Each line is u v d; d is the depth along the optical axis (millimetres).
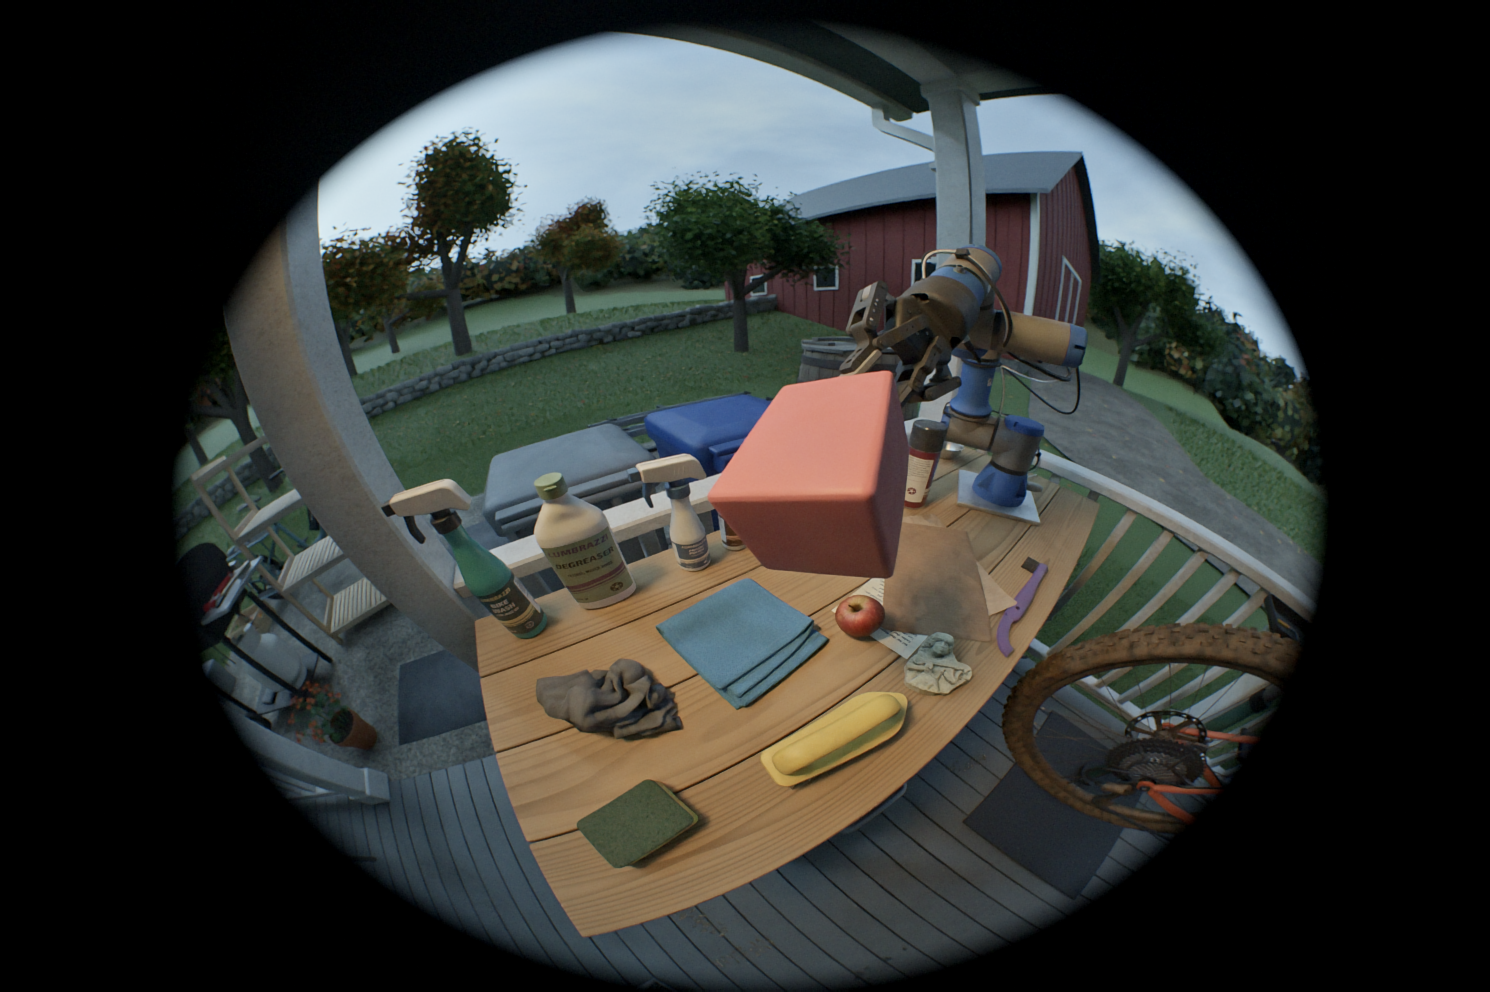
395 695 873
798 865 522
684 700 336
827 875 483
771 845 188
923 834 555
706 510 646
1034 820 478
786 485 142
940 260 704
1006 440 569
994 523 595
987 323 305
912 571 497
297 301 118
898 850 524
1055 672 399
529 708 309
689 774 257
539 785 225
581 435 1032
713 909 390
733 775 257
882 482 137
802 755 217
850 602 394
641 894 134
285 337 125
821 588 484
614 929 92
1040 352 288
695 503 623
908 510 649
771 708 326
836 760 242
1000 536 559
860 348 235
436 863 316
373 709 775
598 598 443
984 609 414
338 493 250
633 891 136
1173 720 463
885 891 405
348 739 522
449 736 788
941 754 790
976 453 893
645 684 312
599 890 131
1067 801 357
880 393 171
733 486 156
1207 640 178
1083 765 578
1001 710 882
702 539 494
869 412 160
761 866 168
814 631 411
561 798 217
